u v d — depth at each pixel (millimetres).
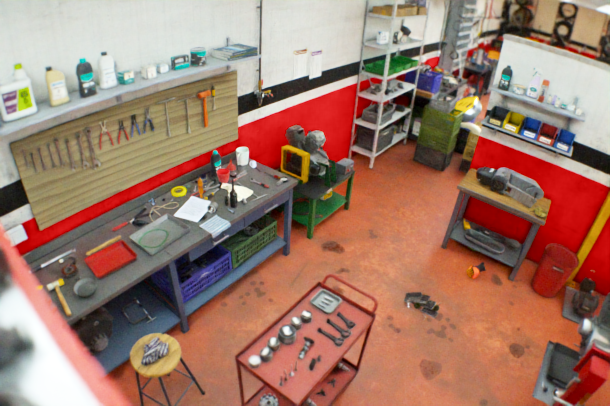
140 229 2667
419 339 3063
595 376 1634
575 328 3119
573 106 2938
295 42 3699
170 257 2510
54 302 2084
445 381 2722
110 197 2729
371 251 3982
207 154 3383
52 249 2444
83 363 650
